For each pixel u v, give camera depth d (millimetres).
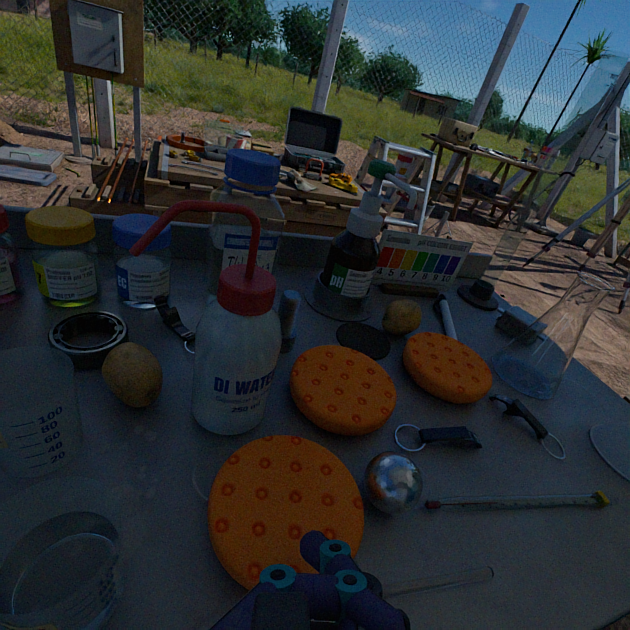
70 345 293
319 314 455
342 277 439
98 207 1529
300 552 185
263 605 88
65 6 2338
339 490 239
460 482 297
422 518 263
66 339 314
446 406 370
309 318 443
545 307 2714
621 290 3588
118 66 2500
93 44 2391
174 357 337
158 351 338
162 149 1757
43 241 310
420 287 565
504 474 315
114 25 2364
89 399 279
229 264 359
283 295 350
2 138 2787
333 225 1873
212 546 217
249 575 189
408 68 46418
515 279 3065
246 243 351
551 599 236
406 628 121
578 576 253
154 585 194
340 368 341
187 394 306
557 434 375
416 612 213
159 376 272
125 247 336
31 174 2404
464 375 379
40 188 2332
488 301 591
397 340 449
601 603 241
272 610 86
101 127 3259
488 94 4140
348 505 232
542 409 404
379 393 326
